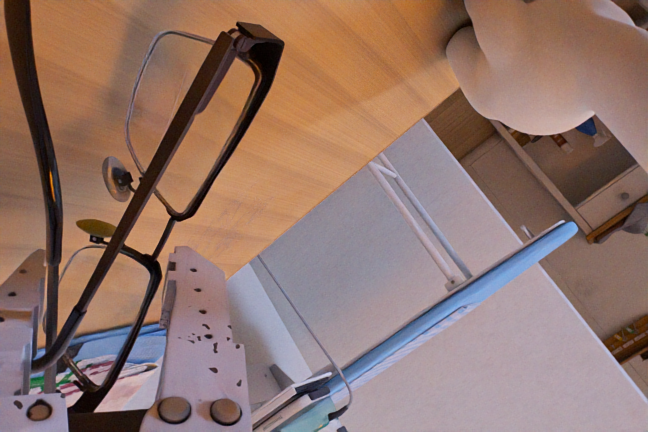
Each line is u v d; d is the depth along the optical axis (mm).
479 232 1617
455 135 3030
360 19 191
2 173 161
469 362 1587
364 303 1746
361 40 201
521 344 1532
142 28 145
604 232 2748
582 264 3068
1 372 118
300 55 190
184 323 145
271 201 272
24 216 182
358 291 1759
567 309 1492
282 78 195
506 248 1579
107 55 146
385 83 236
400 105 260
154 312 308
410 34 215
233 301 1711
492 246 1596
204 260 175
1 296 139
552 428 1475
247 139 215
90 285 132
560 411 1471
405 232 1715
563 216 3138
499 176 3318
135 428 112
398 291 1702
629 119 169
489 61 202
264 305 1843
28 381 134
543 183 2877
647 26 2758
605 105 174
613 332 2964
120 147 179
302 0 168
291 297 1861
